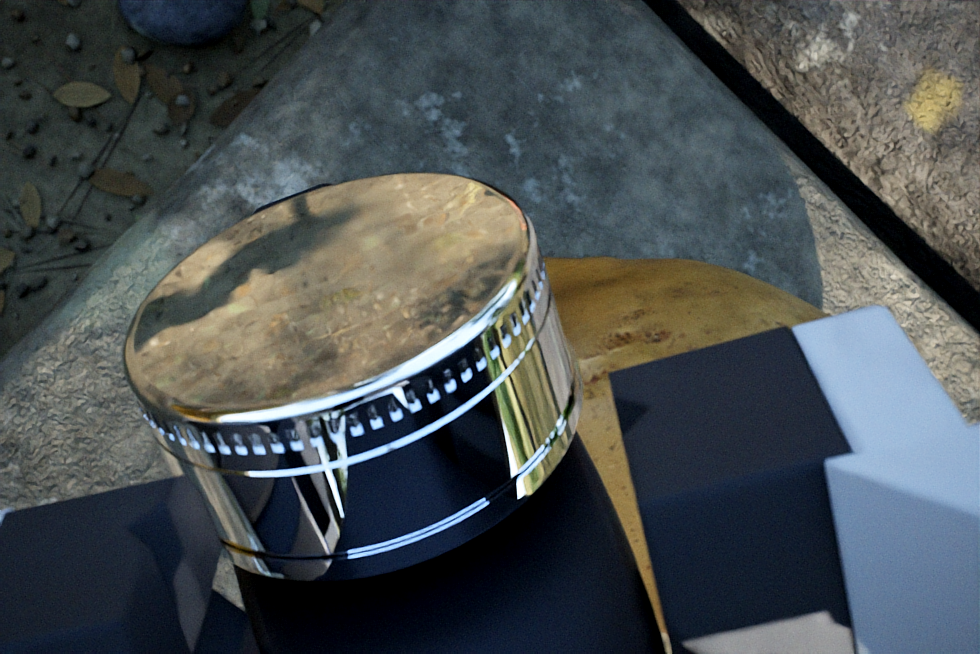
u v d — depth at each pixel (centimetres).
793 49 41.0
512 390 8.6
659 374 7.8
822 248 39.4
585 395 30.4
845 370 7.3
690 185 38.7
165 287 9.5
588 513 9.1
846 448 6.6
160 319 9.2
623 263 33.7
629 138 38.5
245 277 9.3
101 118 106.9
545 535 9.0
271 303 8.9
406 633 8.7
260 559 8.8
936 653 6.3
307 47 37.9
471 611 8.7
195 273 9.6
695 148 38.9
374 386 8.1
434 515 8.5
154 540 7.8
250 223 9.9
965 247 42.3
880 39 40.5
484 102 37.7
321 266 9.1
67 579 7.3
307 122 36.7
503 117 37.8
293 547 8.6
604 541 8.9
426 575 9.0
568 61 38.3
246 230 9.9
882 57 40.4
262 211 10.0
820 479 6.6
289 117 36.6
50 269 105.1
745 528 6.7
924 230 43.2
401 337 8.3
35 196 105.2
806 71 41.2
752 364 7.6
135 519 7.7
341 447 8.2
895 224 44.1
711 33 43.1
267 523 8.6
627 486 30.3
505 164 37.7
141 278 35.4
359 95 37.0
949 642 6.2
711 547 6.7
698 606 6.8
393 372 8.1
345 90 37.0
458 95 37.6
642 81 38.7
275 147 36.5
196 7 103.8
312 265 9.2
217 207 36.0
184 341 8.9
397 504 8.4
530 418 8.7
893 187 42.5
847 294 39.4
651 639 8.1
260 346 8.6
